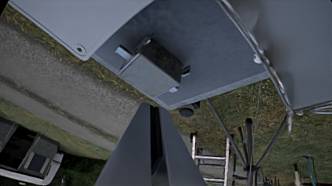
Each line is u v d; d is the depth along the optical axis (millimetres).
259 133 1573
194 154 1712
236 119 1387
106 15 76
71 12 75
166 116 65
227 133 988
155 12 119
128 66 139
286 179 4244
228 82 173
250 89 1023
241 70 154
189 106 236
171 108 248
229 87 180
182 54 153
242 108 1234
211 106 1061
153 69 137
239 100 1151
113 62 181
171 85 152
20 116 3695
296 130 1376
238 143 1909
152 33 127
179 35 135
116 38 149
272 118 1273
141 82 156
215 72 165
